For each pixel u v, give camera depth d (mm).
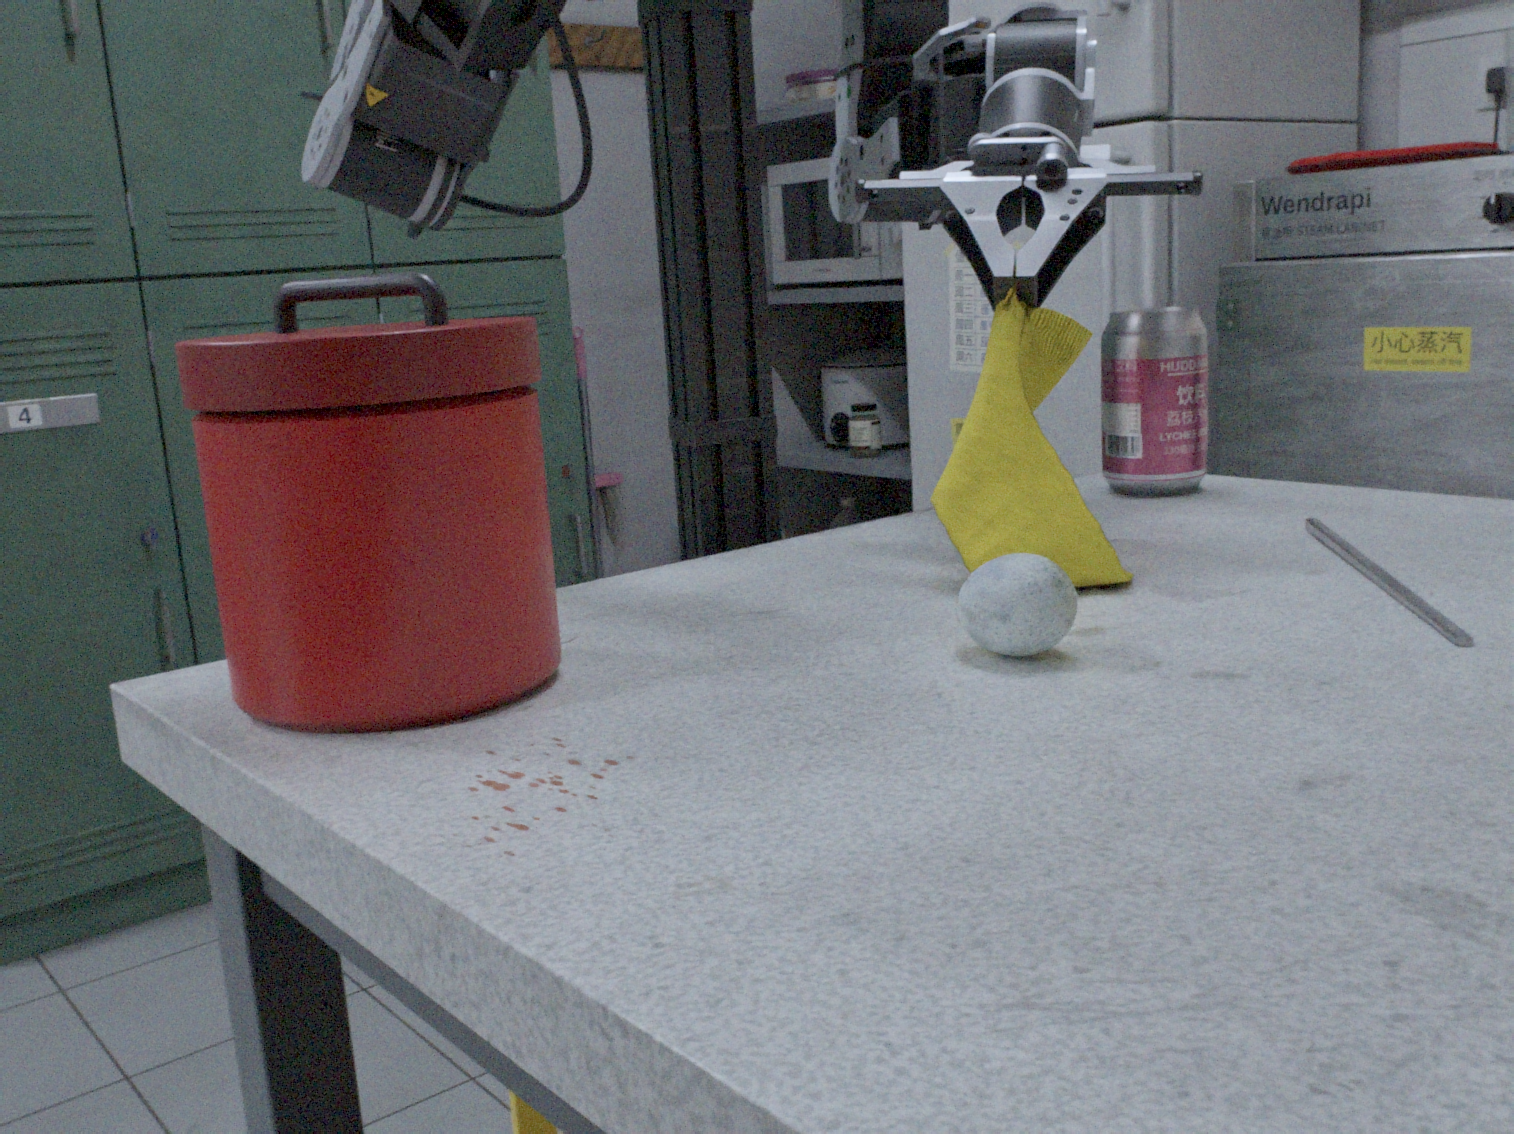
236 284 2105
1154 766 449
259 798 491
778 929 355
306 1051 629
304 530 512
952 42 885
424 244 2280
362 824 442
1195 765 448
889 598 692
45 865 2041
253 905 605
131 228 2014
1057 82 781
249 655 537
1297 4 2391
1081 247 744
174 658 2087
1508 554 702
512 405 542
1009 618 556
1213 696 514
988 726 497
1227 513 850
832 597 701
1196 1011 306
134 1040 1810
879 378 3162
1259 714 492
